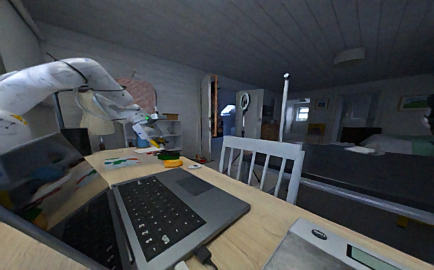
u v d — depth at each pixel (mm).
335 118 4064
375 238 847
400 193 392
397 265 163
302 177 566
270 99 4550
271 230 232
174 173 450
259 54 2028
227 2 1137
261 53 1998
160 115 552
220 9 1208
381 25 1406
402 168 598
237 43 1741
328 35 1573
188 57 2131
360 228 926
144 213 255
